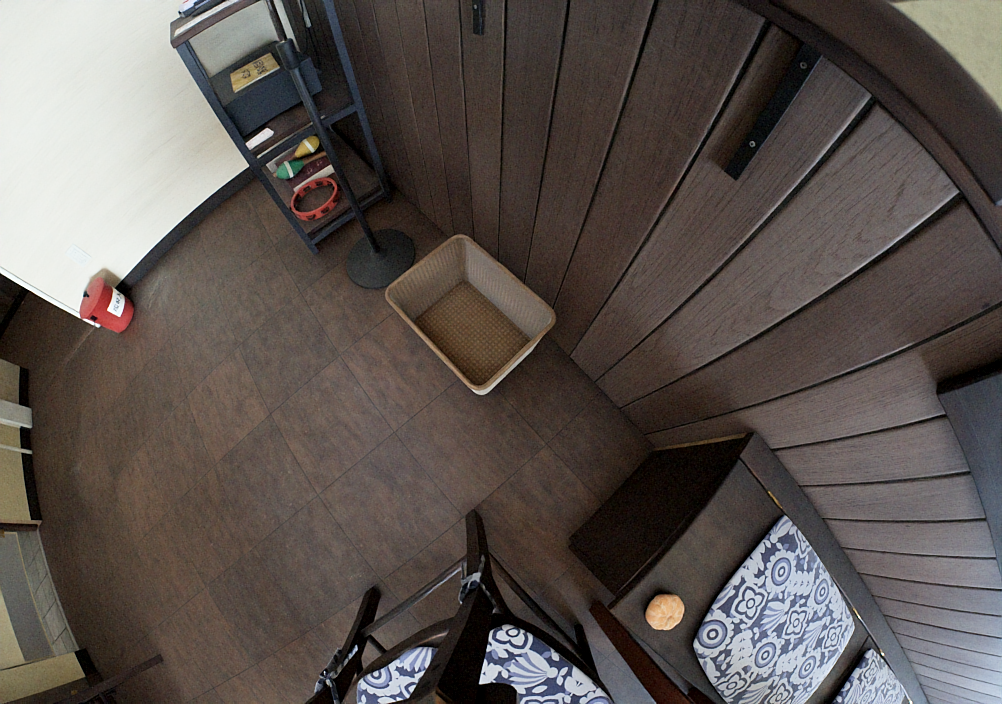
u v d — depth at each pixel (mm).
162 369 944
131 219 897
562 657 342
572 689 313
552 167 509
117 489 760
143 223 959
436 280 959
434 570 773
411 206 1185
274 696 573
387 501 836
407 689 307
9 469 537
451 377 962
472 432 908
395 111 776
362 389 944
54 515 649
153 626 588
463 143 656
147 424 865
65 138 452
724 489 456
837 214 208
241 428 887
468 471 871
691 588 401
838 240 221
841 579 371
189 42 612
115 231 858
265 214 1192
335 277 1076
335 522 808
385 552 786
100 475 767
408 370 967
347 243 1126
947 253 123
